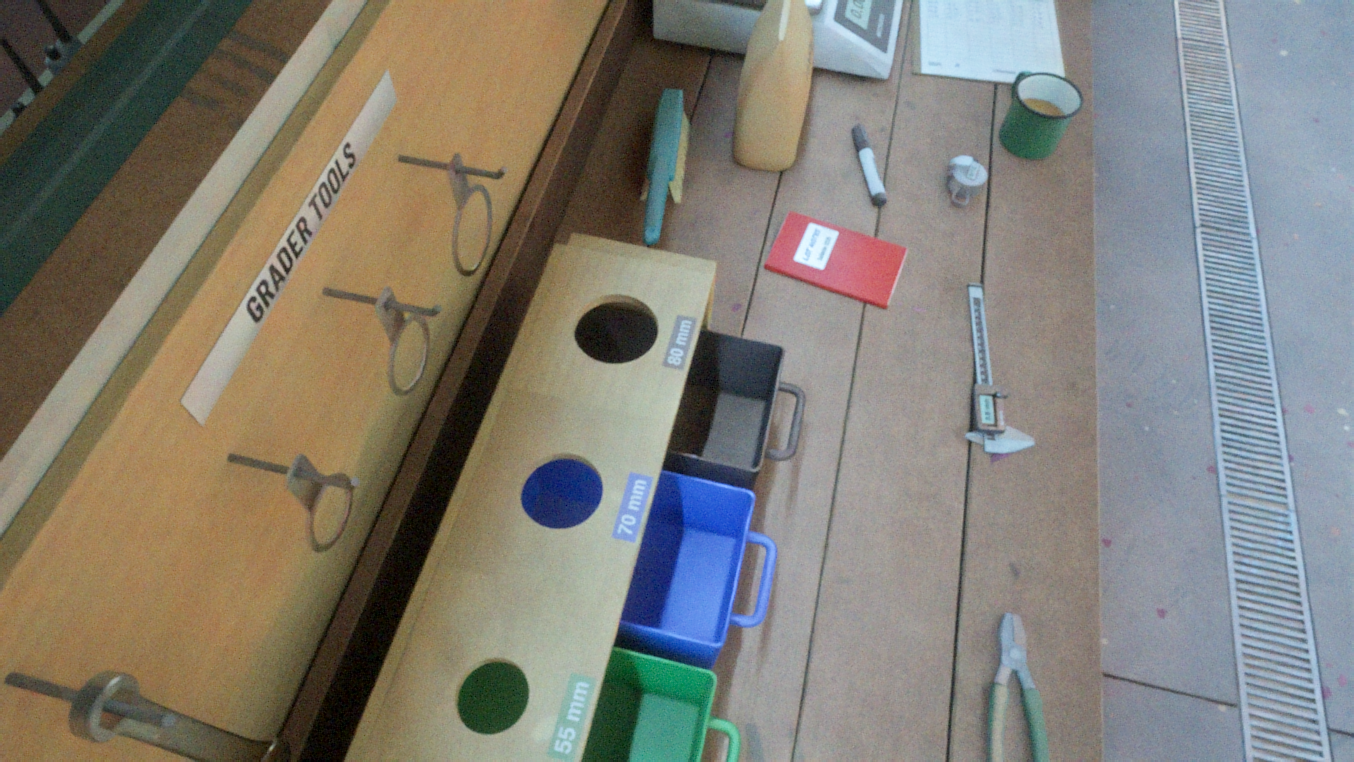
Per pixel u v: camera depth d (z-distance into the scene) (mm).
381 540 796
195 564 558
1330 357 2120
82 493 449
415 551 863
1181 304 2194
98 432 457
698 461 841
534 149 1050
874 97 1269
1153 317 2171
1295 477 1948
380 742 626
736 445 964
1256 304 2202
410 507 824
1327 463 1969
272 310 581
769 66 1039
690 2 1234
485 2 814
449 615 675
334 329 669
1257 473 1954
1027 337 1053
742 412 986
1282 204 2381
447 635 667
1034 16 1367
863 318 1064
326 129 598
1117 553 1845
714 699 827
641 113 1240
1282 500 1919
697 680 755
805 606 876
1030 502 940
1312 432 2010
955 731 817
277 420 617
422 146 750
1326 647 1751
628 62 1296
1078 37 1351
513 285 988
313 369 651
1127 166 2443
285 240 577
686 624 860
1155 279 2234
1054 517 932
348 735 795
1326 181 2430
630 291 841
